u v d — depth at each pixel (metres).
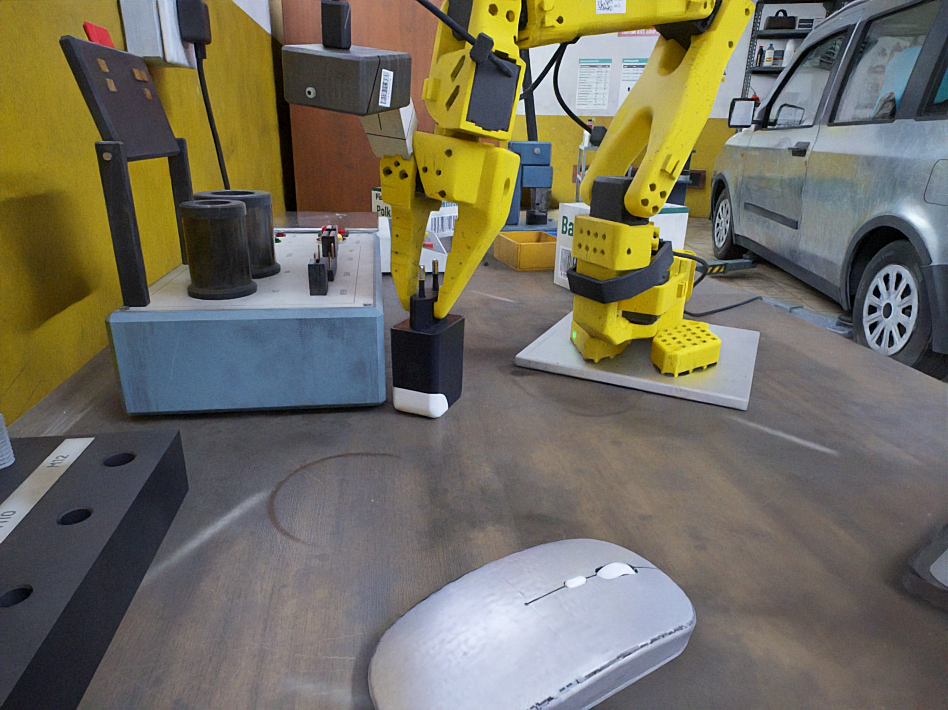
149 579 0.233
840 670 0.201
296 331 0.344
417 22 1.412
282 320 0.340
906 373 0.457
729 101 7.458
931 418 0.384
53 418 0.356
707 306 0.622
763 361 0.474
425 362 0.350
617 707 0.186
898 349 2.589
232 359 0.344
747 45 7.215
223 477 0.301
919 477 0.317
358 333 0.349
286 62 0.260
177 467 0.276
